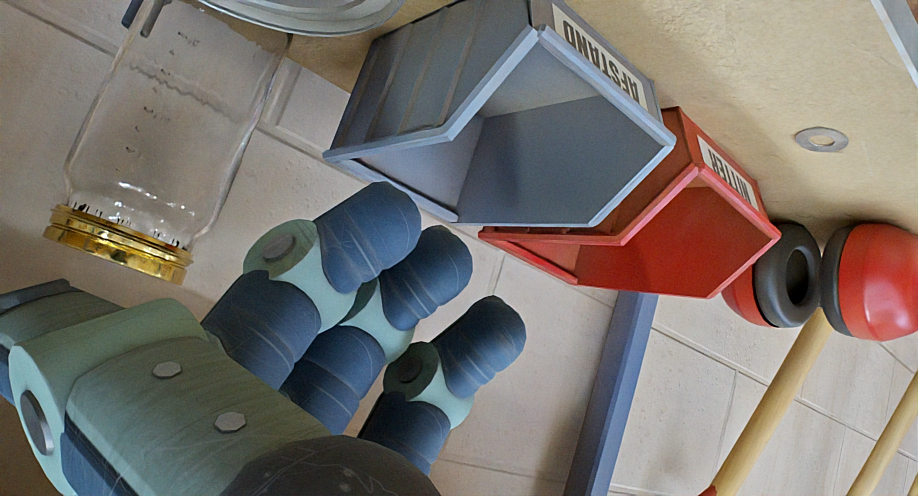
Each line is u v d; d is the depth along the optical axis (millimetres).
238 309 77
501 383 593
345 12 156
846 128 301
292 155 462
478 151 419
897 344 1348
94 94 378
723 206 402
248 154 442
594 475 611
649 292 424
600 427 625
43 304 61
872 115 283
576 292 656
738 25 256
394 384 102
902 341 1371
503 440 595
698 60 290
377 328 96
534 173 364
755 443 727
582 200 325
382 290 96
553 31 242
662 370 757
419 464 95
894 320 353
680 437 786
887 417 1317
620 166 314
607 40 300
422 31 324
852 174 342
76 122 372
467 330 102
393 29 356
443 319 550
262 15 171
